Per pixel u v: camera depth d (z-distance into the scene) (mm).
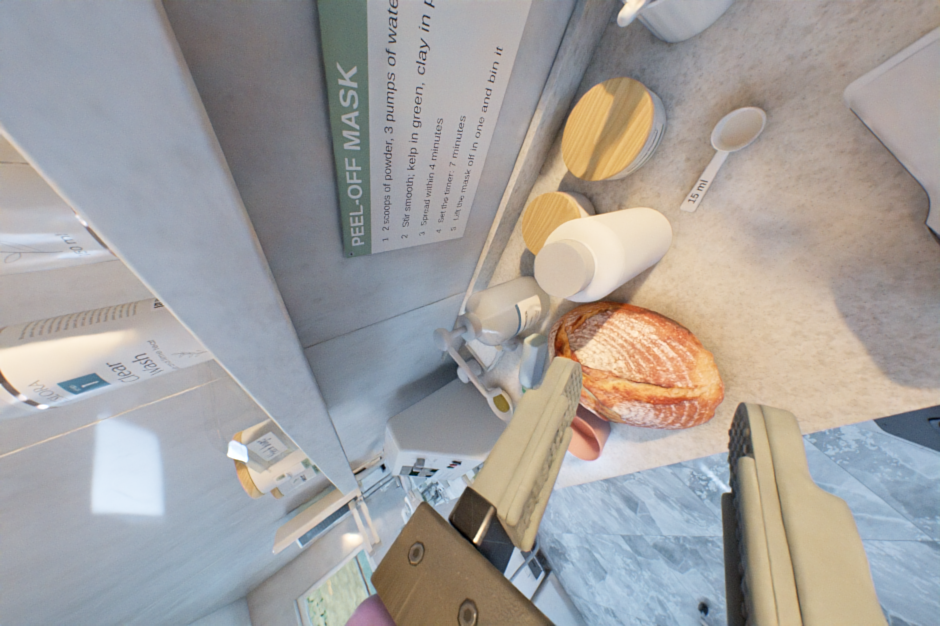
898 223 212
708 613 1422
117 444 336
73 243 122
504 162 399
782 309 277
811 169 236
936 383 221
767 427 71
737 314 306
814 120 227
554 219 387
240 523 842
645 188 337
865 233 225
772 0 225
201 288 83
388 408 929
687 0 215
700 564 1369
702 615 1380
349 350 509
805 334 270
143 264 70
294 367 140
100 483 365
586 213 376
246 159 214
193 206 68
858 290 237
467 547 61
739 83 252
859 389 254
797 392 288
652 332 327
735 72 252
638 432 455
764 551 54
